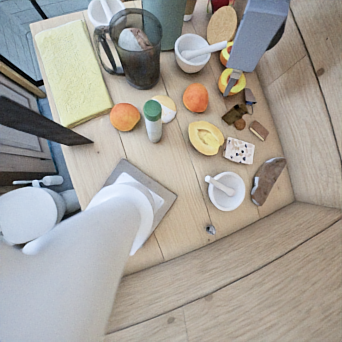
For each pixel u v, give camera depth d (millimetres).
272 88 291
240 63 182
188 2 248
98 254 64
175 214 285
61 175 1073
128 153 273
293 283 146
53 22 252
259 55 161
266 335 110
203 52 245
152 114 166
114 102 270
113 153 270
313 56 197
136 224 149
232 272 198
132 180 259
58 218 706
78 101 252
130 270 272
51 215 649
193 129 253
